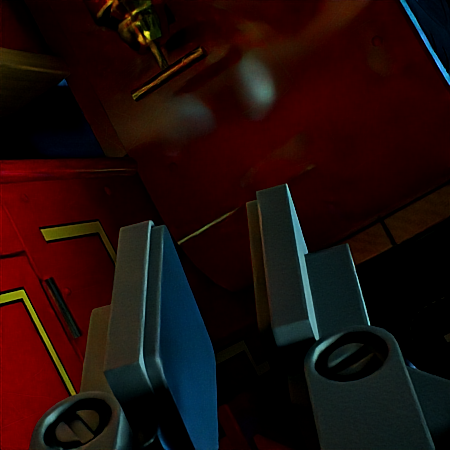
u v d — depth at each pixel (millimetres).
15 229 774
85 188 900
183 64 912
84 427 130
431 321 1132
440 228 1101
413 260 1121
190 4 964
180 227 990
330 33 916
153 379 135
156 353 135
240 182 962
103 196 921
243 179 960
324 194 952
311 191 951
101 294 832
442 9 1761
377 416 115
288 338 131
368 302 1194
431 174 952
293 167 943
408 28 890
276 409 1006
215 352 954
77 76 1015
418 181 957
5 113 1025
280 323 130
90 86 1010
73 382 736
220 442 828
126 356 134
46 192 839
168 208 990
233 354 984
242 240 985
